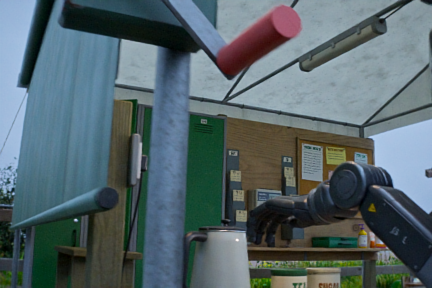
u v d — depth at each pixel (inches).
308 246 149.69
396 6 87.48
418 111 154.59
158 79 19.92
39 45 101.58
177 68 19.84
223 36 128.53
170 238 18.19
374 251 152.61
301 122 166.79
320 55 106.08
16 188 109.56
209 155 125.78
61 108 40.61
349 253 155.98
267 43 14.72
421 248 21.46
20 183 93.45
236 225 133.58
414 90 157.21
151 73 137.64
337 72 146.39
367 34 92.91
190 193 121.33
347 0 122.77
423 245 21.40
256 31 14.81
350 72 147.24
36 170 57.98
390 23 130.97
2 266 124.56
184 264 43.24
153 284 17.75
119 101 44.44
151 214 18.54
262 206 31.37
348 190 25.62
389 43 138.02
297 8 124.04
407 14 129.04
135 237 112.98
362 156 166.15
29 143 81.14
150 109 121.46
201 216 121.27
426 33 137.11
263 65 141.60
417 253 21.58
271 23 14.05
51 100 50.75
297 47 135.82
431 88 30.62
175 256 18.16
